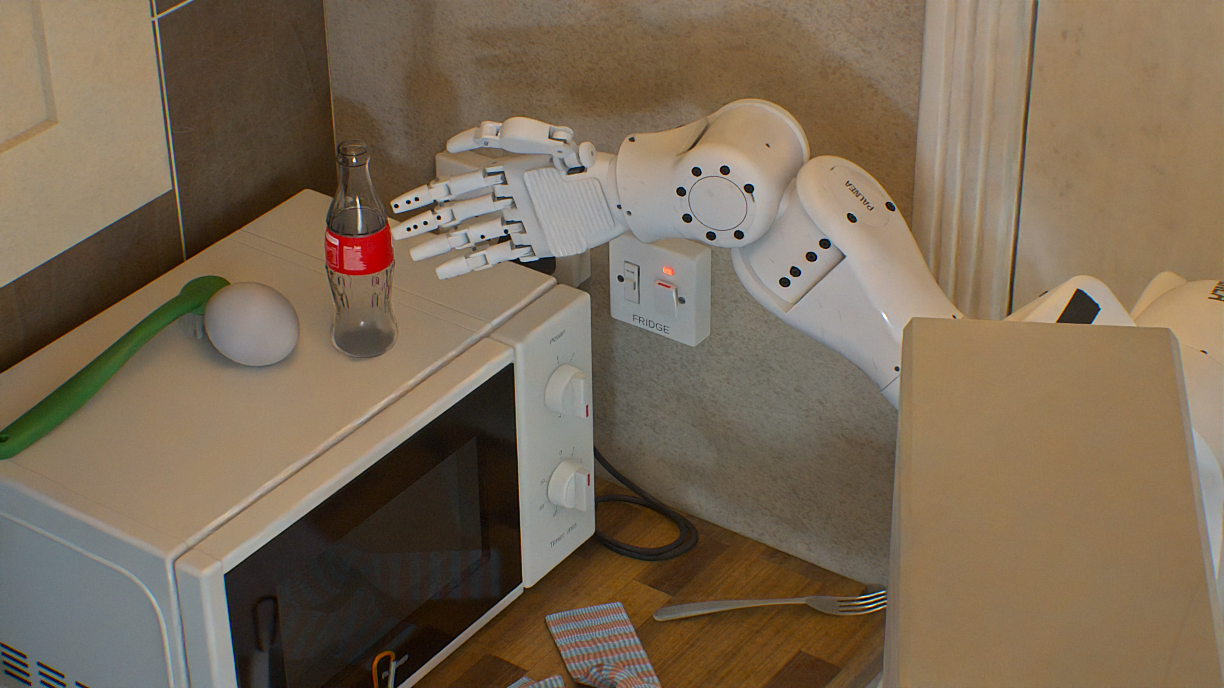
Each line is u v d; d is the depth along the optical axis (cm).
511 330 199.6
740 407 212.8
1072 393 39.8
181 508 180.0
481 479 200.6
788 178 176.9
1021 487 37.7
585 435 210.6
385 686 197.5
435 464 193.5
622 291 211.0
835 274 174.4
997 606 35.3
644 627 209.1
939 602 35.4
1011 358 40.6
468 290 204.4
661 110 202.7
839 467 209.3
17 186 149.9
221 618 177.1
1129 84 176.5
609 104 205.7
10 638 192.9
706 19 195.7
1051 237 186.3
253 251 209.9
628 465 224.1
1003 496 37.5
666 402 217.7
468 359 196.2
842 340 176.5
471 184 185.3
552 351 202.1
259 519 179.2
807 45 191.2
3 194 149.1
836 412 206.7
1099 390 39.8
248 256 209.2
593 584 214.0
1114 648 34.6
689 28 197.2
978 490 37.6
